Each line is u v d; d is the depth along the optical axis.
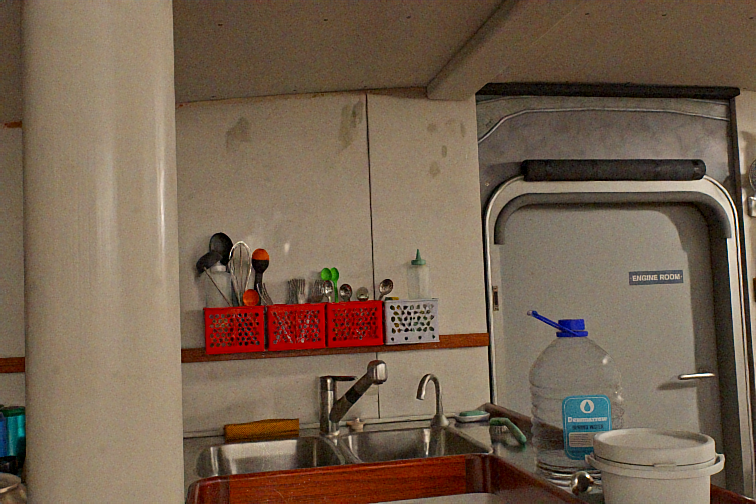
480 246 2.467
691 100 2.701
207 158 2.303
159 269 0.294
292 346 2.195
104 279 0.279
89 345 0.276
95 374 0.276
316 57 2.037
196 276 2.272
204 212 2.290
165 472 0.290
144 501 0.281
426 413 2.391
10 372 2.128
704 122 2.710
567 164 2.508
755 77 2.559
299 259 2.341
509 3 1.740
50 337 0.278
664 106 2.680
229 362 2.275
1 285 2.156
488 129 2.533
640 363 2.674
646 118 2.662
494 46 1.952
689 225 2.753
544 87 2.517
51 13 0.284
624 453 1.136
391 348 2.362
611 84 2.596
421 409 2.388
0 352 2.144
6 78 1.837
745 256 2.679
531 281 2.609
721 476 2.711
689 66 2.420
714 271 2.742
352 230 2.382
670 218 2.739
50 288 0.279
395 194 2.418
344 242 2.374
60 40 0.283
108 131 0.283
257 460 2.129
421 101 2.458
